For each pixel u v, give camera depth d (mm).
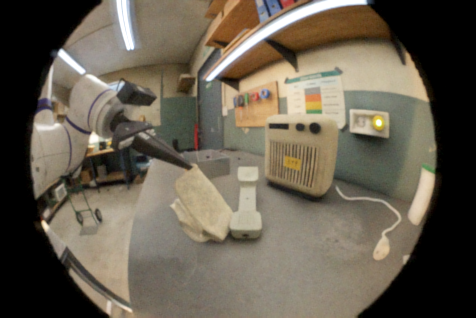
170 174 563
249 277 130
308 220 238
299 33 302
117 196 1723
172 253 167
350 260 99
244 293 102
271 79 658
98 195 1579
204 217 230
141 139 185
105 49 878
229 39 768
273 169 394
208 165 506
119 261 572
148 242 179
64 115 976
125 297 238
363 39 142
